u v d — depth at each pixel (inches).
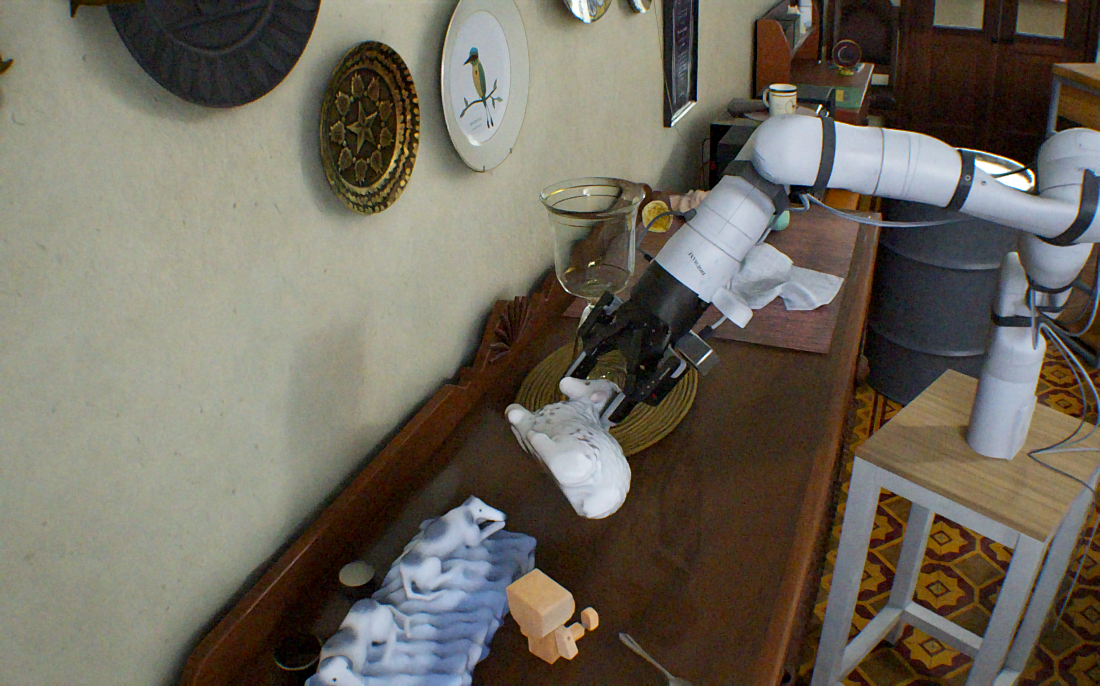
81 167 23.84
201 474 30.63
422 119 41.10
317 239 35.12
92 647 26.34
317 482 37.53
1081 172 30.20
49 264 23.33
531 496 39.94
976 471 49.63
